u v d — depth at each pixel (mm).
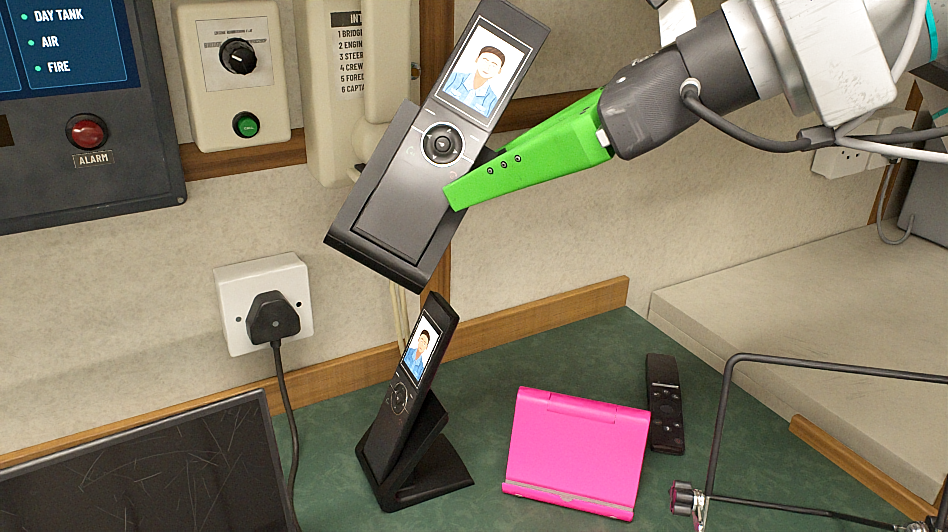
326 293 776
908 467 755
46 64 523
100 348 677
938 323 997
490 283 891
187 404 737
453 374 866
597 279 988
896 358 920
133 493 442
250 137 609
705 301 1033
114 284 657
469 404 818
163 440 447
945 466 750
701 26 414
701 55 408
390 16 576
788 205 1140
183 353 722
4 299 615
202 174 650
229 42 566
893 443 779
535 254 908
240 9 566
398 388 671
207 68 571
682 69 402
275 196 698
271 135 623
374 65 589
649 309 1068
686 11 415
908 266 1145
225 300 675
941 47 369
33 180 553
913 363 911
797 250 1185
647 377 851
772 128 1034
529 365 886
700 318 992
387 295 819
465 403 819
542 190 867
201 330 721
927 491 742
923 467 748
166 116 578
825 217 1210
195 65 567
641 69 413
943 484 727
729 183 1041
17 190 550
